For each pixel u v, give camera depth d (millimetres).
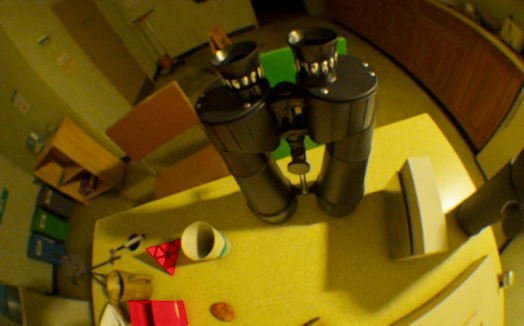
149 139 781
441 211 201
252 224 416
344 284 303
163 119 742
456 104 894
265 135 181
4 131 815
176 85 665
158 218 496
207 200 478
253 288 347
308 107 159
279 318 304
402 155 384
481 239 216
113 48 1755
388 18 1175
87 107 1342
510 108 397
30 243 1207
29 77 678
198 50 2919
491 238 200
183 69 2673
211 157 898
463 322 124
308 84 146
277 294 329
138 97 2237
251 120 159
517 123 335
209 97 178
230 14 2475
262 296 335
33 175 1531
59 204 1728
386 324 233
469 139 903
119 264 457
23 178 1344
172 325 295
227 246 385
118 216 549
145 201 1545
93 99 1429
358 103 132
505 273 108
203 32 2655
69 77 1092
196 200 488
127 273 354
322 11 2566
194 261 408
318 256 345
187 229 353
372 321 247
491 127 594
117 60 1841
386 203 342
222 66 127
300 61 131
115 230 525
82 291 1257
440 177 325
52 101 986
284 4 3359
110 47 1694
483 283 139
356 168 229
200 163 900
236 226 424
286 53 553
